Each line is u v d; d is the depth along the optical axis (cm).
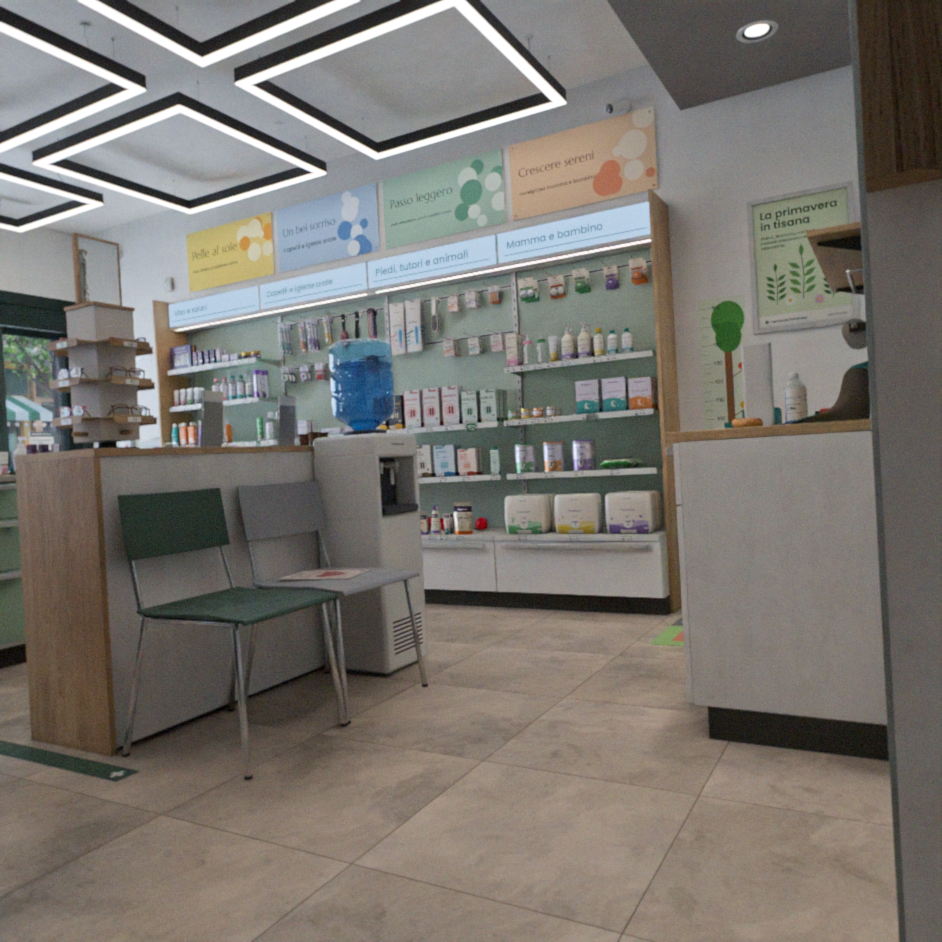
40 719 253.7
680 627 366.0
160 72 409.3
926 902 87.8
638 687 277.3
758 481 215.7
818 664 209.6
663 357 403.2
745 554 218.0
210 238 596.8
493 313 479.5
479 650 343.9
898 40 81.8
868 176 83.5
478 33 388.9
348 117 474.2
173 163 529.1
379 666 309.2
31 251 635.3
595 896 147.9
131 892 158.6
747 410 238.7
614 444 444.2
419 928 140.8
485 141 480.3
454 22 377.9
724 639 221.5
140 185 529.2
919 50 80.9
